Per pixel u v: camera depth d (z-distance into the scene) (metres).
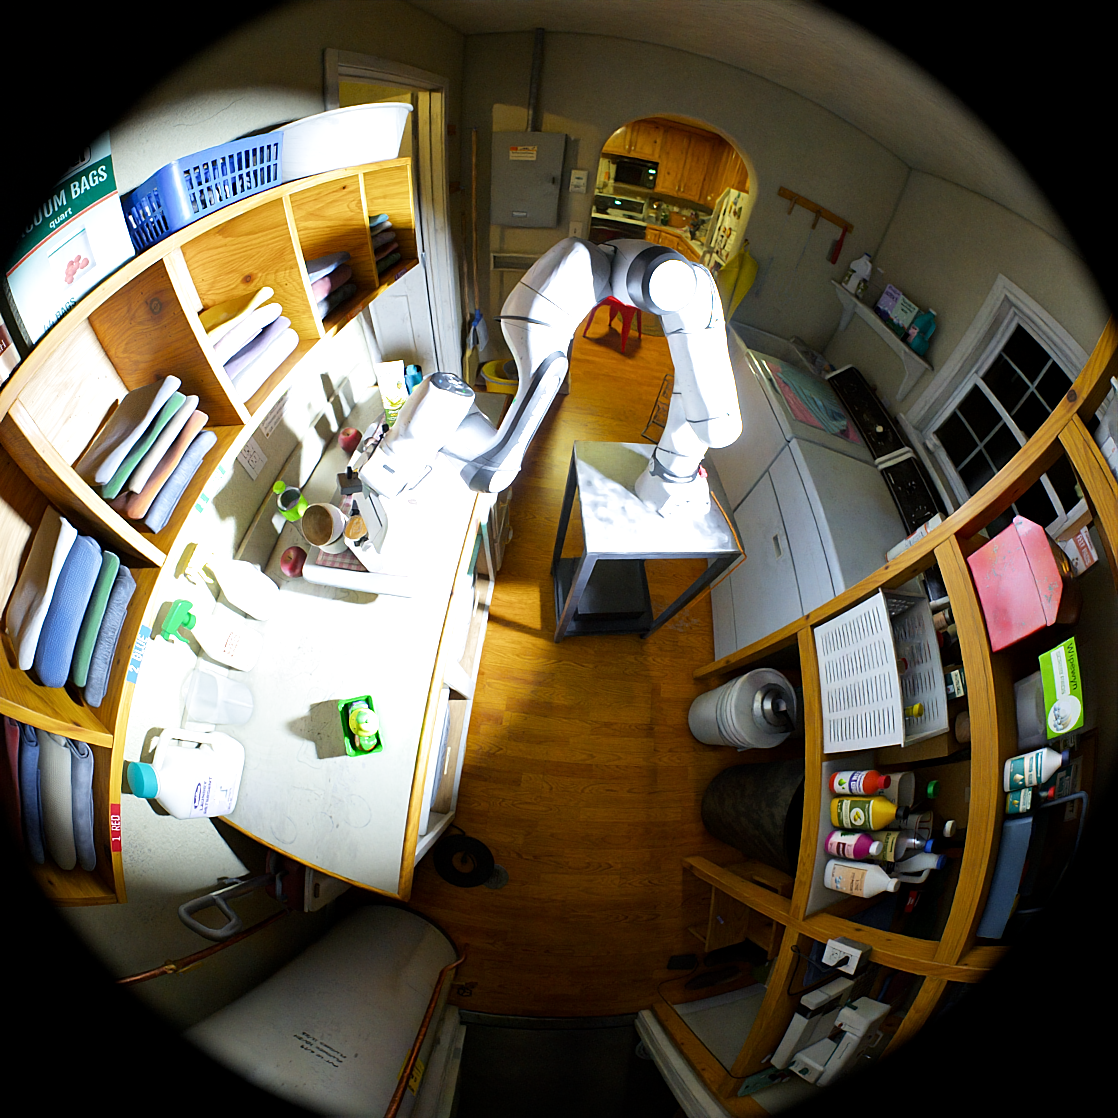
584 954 0.898
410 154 0.904
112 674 0.187
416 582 0.683
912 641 0.642
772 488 1.290
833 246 1.158
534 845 1.178
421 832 0.821
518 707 1.476
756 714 1.038
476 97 0.787
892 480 1.080
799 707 1.296
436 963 0.681
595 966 0.859
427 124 0.784
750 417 1.490
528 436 0.537
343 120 0.230
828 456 1.125
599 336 3.055
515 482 2.075
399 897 0.440
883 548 0.929
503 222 1.412
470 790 1.279
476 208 1.278
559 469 2.150
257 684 0.610
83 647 0.149
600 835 1.213
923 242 0.673
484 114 0.886
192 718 0.471
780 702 1.050
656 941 0.927
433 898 1.004
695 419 0.629
